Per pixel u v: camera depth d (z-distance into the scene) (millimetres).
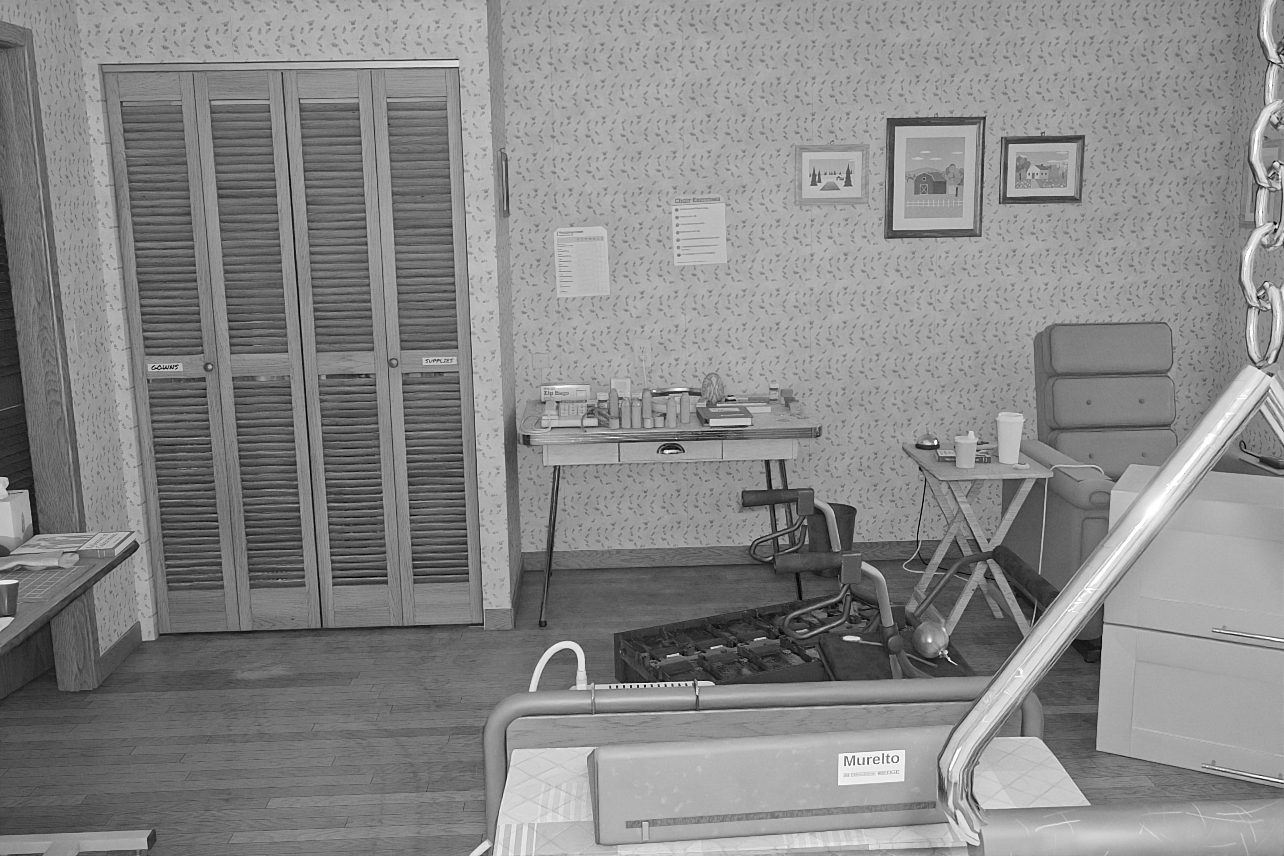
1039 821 513
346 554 4410
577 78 4753
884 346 5008
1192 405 5112
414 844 2979
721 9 4727
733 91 4788
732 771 1583
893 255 4938
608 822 1580
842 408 5050
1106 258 4977
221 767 3400
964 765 504
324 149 4125
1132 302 5017
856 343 5001
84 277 3979
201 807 3179
